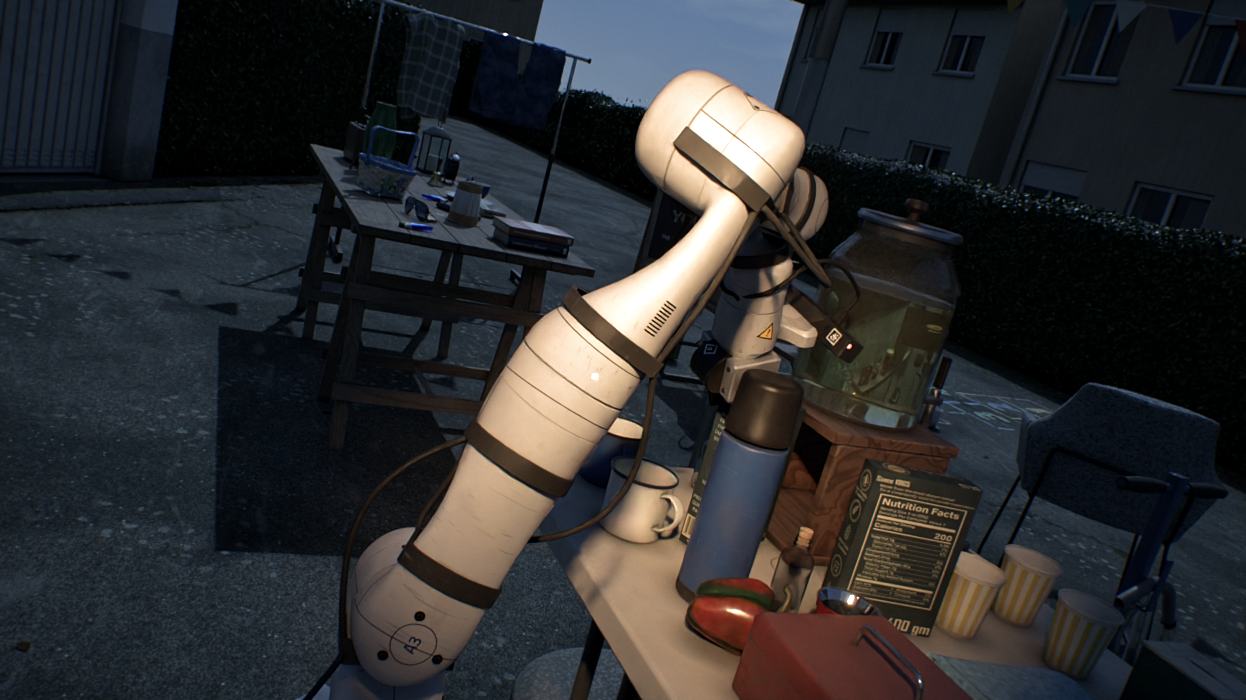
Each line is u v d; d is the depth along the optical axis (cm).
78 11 556.8
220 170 723.1
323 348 329.6
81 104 580.4
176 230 524.6
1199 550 447.6
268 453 286.2
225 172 728.4
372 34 868.6
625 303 67.1
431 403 310.6
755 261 100.4
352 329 300.3
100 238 467.7
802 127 168.3
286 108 774.6
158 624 195.9
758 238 103.5
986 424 591.8
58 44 550.1
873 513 107.5
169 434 280.9
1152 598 203.5
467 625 71.1
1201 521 500.7
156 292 408.6
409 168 338.5
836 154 1121.8
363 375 375.9
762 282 101.5
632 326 67.0
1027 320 827.8
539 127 589.6
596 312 67.0
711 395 116.2
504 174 1351.7
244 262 496.4
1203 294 689.6
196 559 222.2
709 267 67.6
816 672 81.4
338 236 568.9
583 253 833.0
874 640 89.9
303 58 776.6
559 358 67.5
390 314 473.5
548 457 68.5
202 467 266.6
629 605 101.5
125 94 596.7
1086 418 293.7
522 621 233.4
